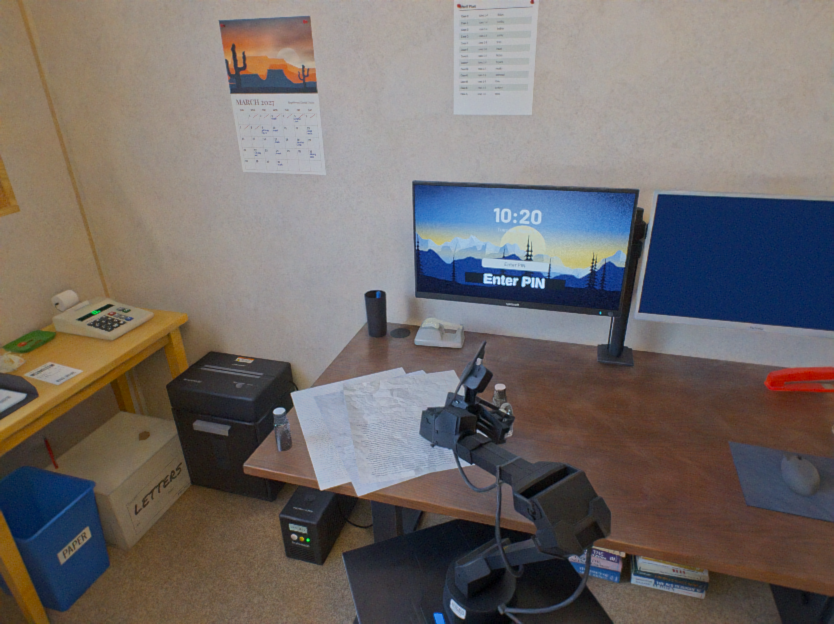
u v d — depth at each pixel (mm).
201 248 1939
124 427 2057
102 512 1791
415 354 1601
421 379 1472
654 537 974
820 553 935
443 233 1387
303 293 1893
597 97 1375
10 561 1432
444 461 1169
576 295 1354
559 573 1048
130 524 1843
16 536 1741
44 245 1858
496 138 1488
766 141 1310
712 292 1257
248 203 1803
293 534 1739
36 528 1804
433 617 962
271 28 1536
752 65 1255
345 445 1226
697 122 1335
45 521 1821
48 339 1760
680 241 1230
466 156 1532
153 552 1841
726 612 1598
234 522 1954
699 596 1638
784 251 1177
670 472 1125
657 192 1201
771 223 1162
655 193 1204
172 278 2038
